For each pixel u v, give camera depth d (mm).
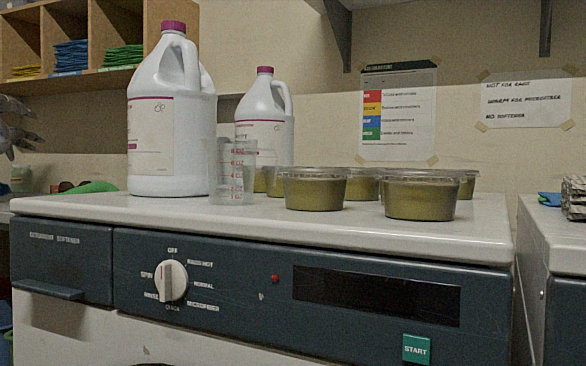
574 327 328
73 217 581
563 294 330
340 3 1191
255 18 1399
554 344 334
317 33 1306
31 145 1757
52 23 1522
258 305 452
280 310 441
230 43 1445
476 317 358
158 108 682
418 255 380
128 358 549
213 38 1475
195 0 1503
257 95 1031
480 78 1109
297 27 1334
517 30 1070
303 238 428
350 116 1269
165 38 729
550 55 1041
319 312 422
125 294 539
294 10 1336
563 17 1026
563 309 331
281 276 439
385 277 390
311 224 429
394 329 389
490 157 1108
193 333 500
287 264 435
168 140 686
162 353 523
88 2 1386
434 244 373
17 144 1710
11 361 1230
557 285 332
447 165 1155
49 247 601
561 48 1030
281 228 439
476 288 357
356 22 1251
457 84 1136
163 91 680
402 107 1200
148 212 521
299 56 1335
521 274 703
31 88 1704
